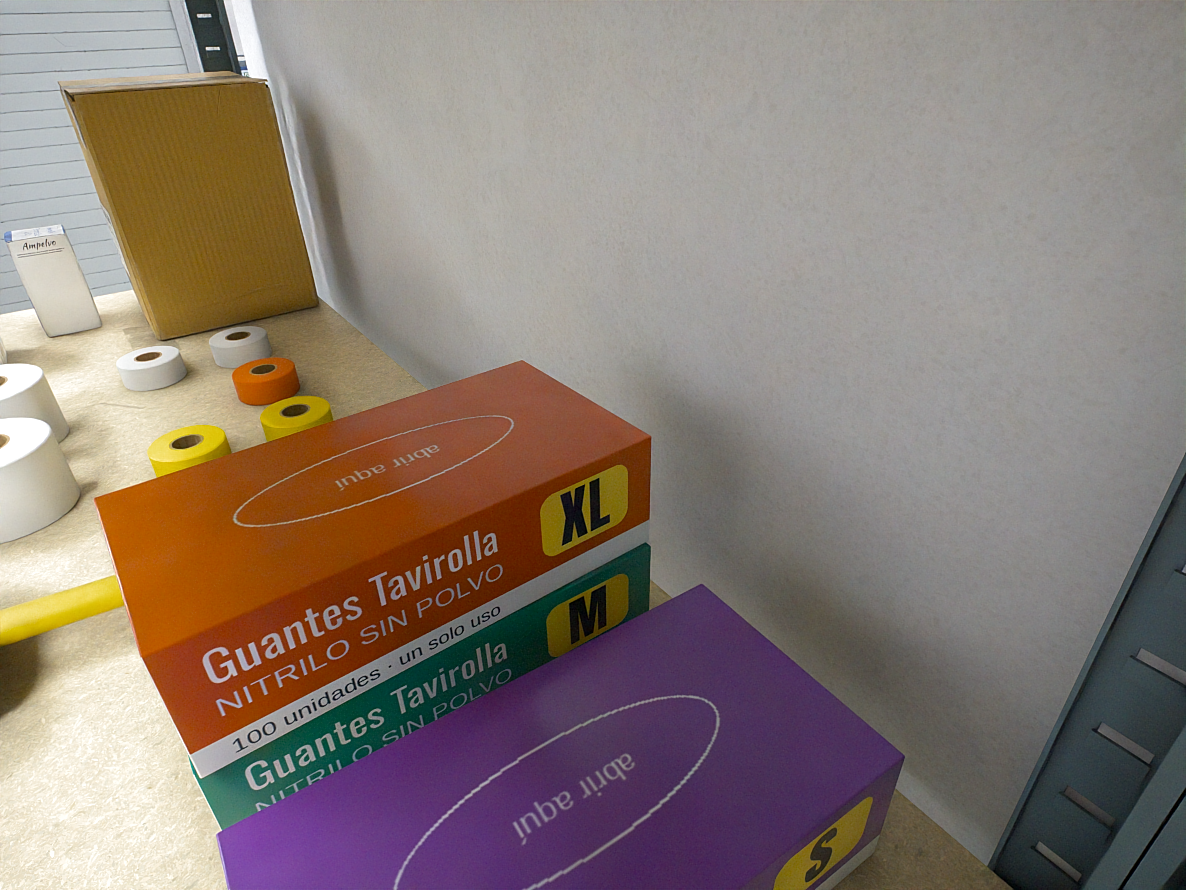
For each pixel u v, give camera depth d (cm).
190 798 35.8
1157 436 25.5
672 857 25.9
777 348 38.9
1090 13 23.2
